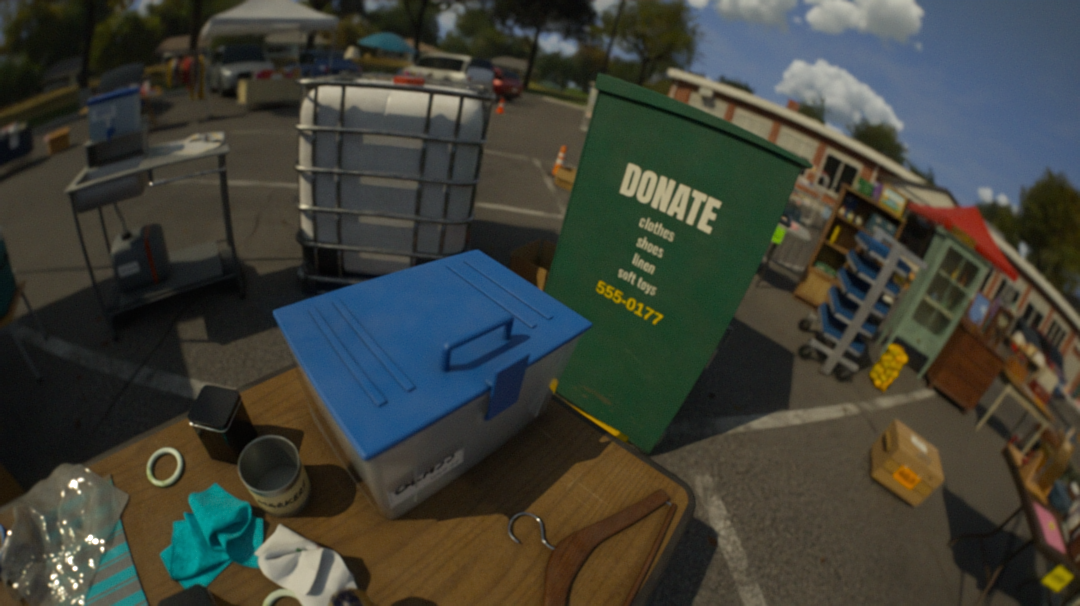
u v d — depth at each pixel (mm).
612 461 657
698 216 1138
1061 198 8182
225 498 386
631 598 428
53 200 1868
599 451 672
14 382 577
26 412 558
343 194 1743
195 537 306
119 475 314
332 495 472
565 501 569
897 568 1051
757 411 1987
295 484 409
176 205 2448
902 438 1517
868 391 2437
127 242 1189
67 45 14686
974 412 2549
